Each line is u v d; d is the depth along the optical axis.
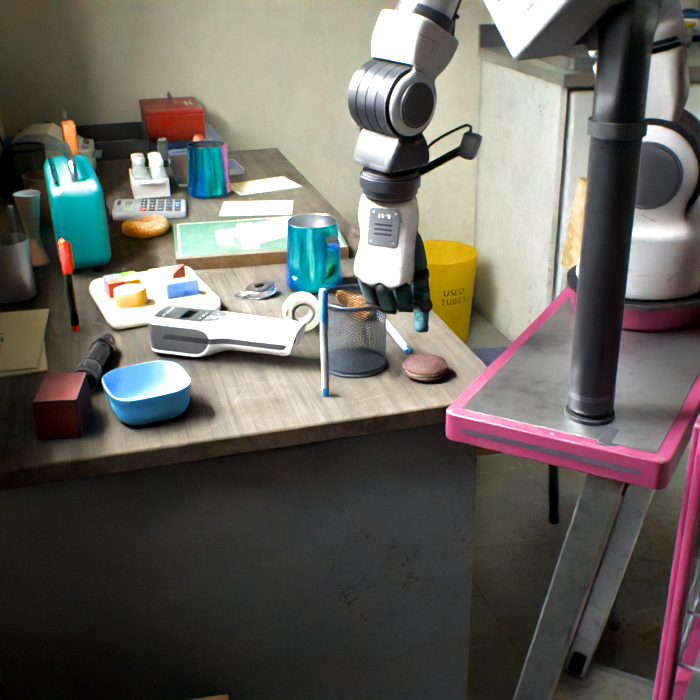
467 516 1.331
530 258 3.028
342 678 1.387
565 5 0.759
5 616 1.193
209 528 1.224
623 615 1.997
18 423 1.192
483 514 2.334
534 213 2.960
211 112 3.031
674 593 0.931
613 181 0.839
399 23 0.974
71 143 2.047
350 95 1.003
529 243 3.021
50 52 2.835
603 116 0.822
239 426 1.179
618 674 1.631
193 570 1.242
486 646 1.918
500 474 2.497
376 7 3.042
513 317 3.212
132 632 1.255
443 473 1.291
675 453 0.897
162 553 1.219
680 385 1.013
